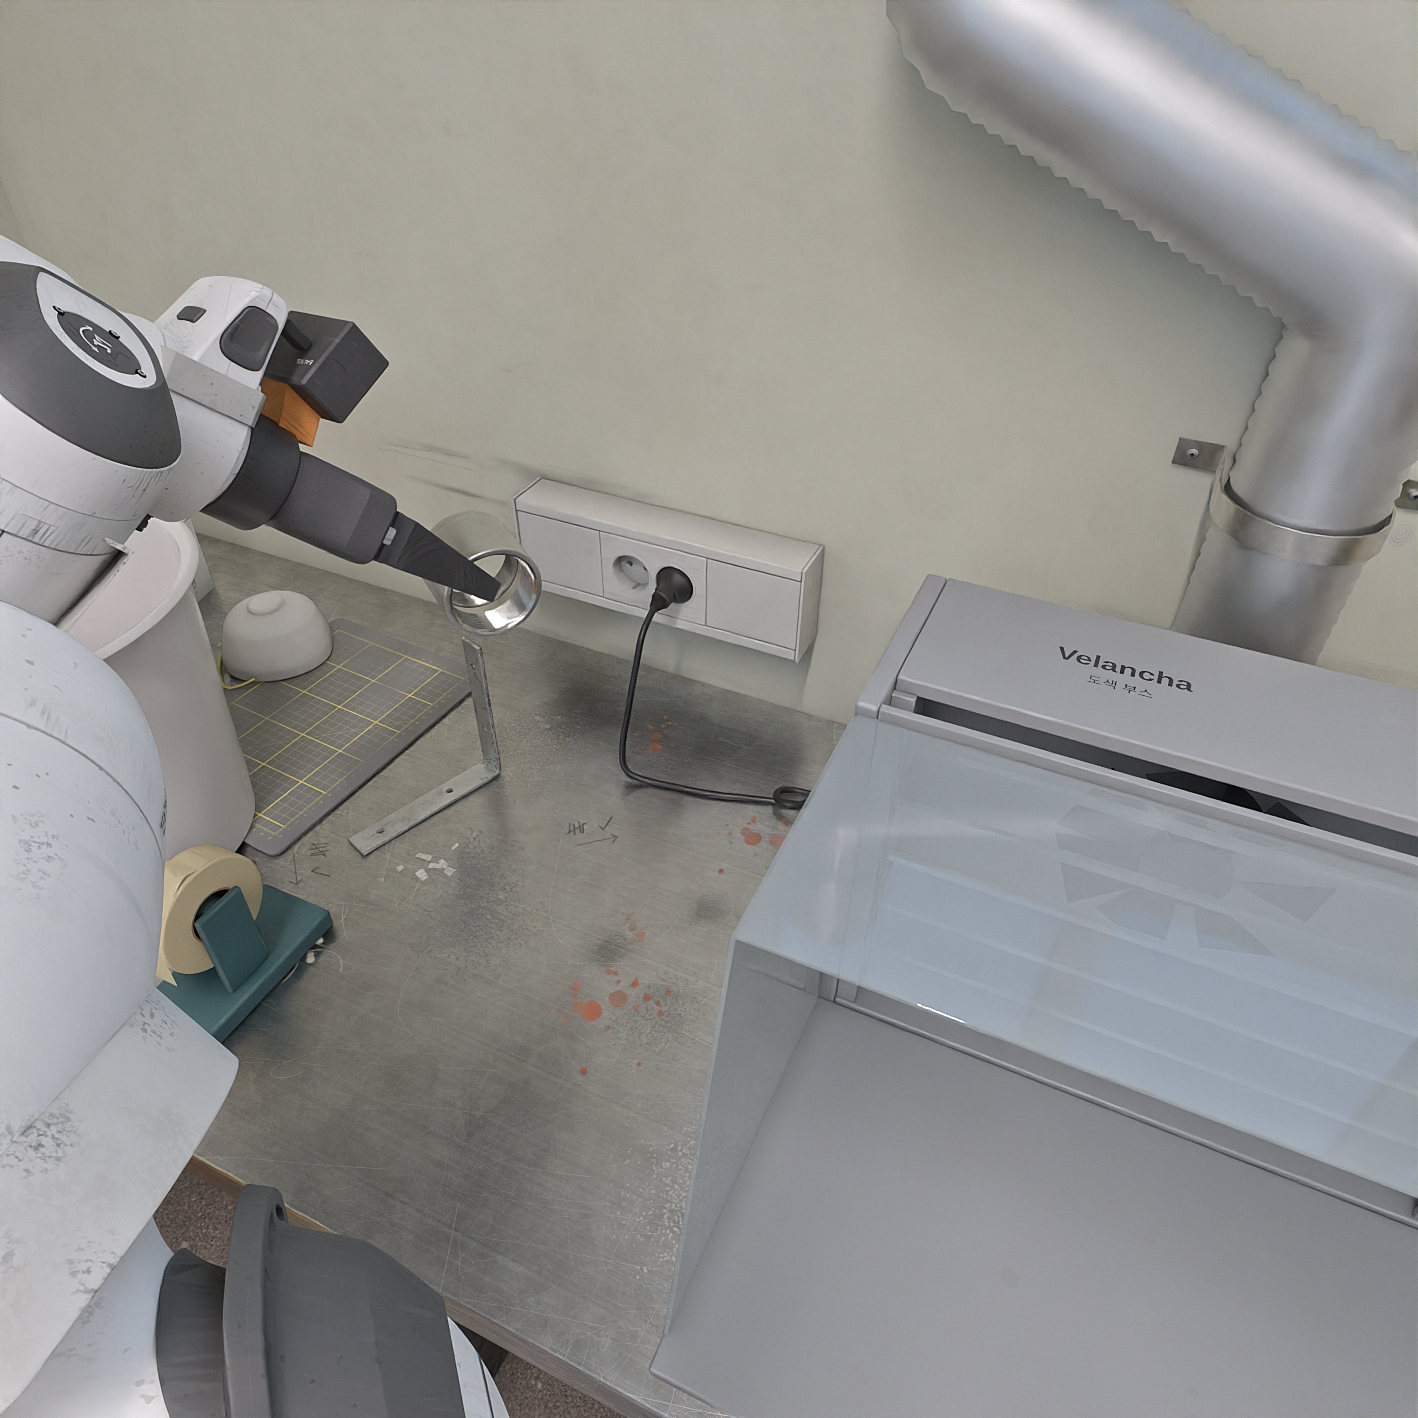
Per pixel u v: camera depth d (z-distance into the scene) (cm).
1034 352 75.1
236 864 73.9
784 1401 57.3
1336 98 59.6
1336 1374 58.7
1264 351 68.8
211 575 123.7
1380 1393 58.0
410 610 118.6
